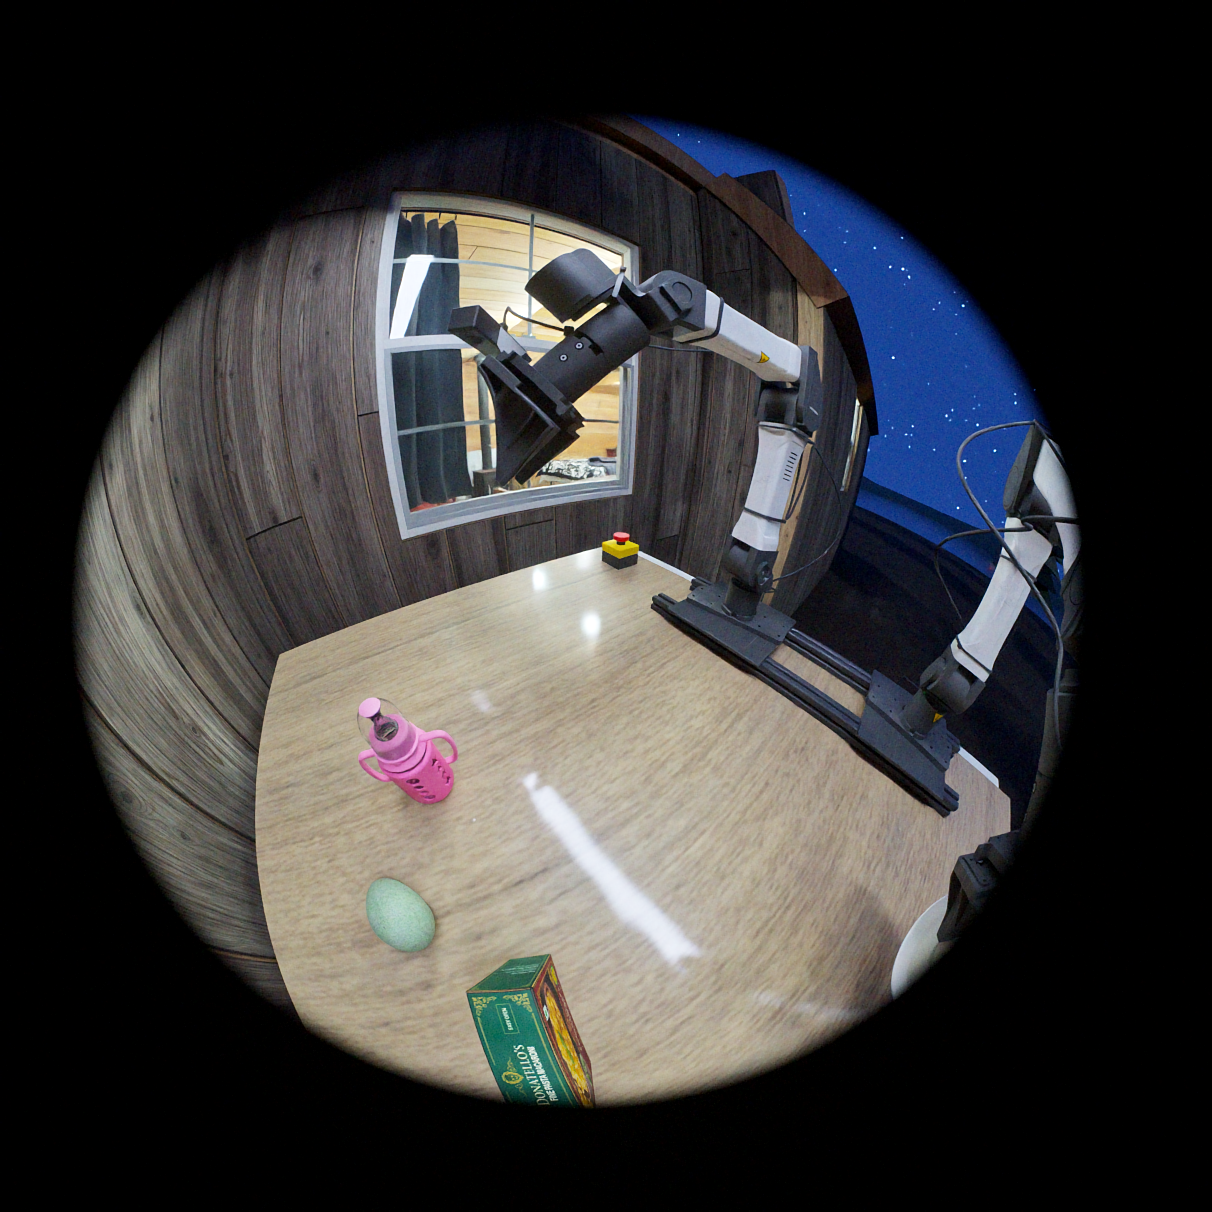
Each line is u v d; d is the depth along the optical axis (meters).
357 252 0.211
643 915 0.168
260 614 0.468
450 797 0.268
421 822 0.237
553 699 0.397
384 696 0.380
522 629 0.528
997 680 0.897
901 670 1.311
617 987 0.107
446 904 0.167
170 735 0.106
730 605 0.482
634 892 0.189
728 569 0.454
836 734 0.309
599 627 0.535
